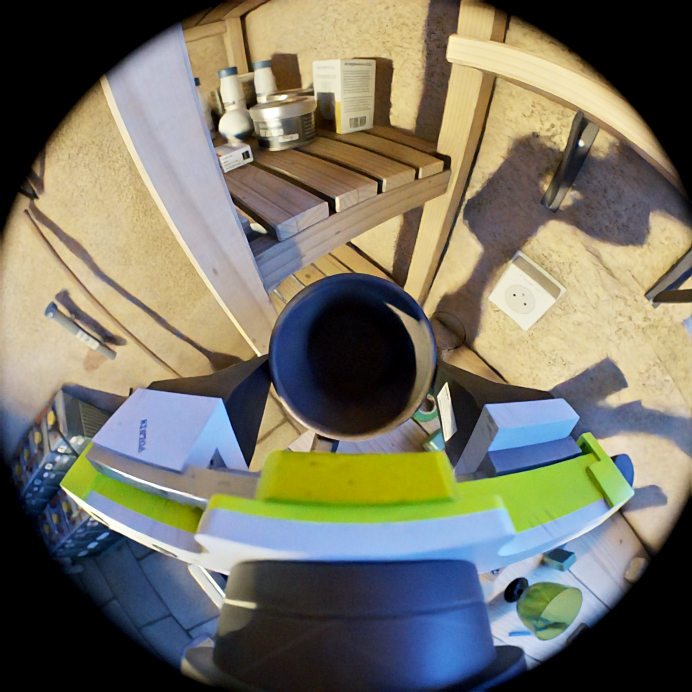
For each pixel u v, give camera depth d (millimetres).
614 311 219
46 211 266
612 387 271
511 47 54
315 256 220
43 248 315
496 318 428
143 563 818
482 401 76
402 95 262
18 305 302
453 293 497
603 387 287
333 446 124
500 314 409
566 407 67
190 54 263
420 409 464
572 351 327
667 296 123
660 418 195
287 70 347
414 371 134
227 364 1377
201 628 666
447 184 278
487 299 414
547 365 391
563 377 361
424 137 303
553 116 140
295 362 152
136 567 790
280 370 117
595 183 155
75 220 364
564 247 240
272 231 177
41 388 478
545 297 275
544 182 208
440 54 168
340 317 202
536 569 290
